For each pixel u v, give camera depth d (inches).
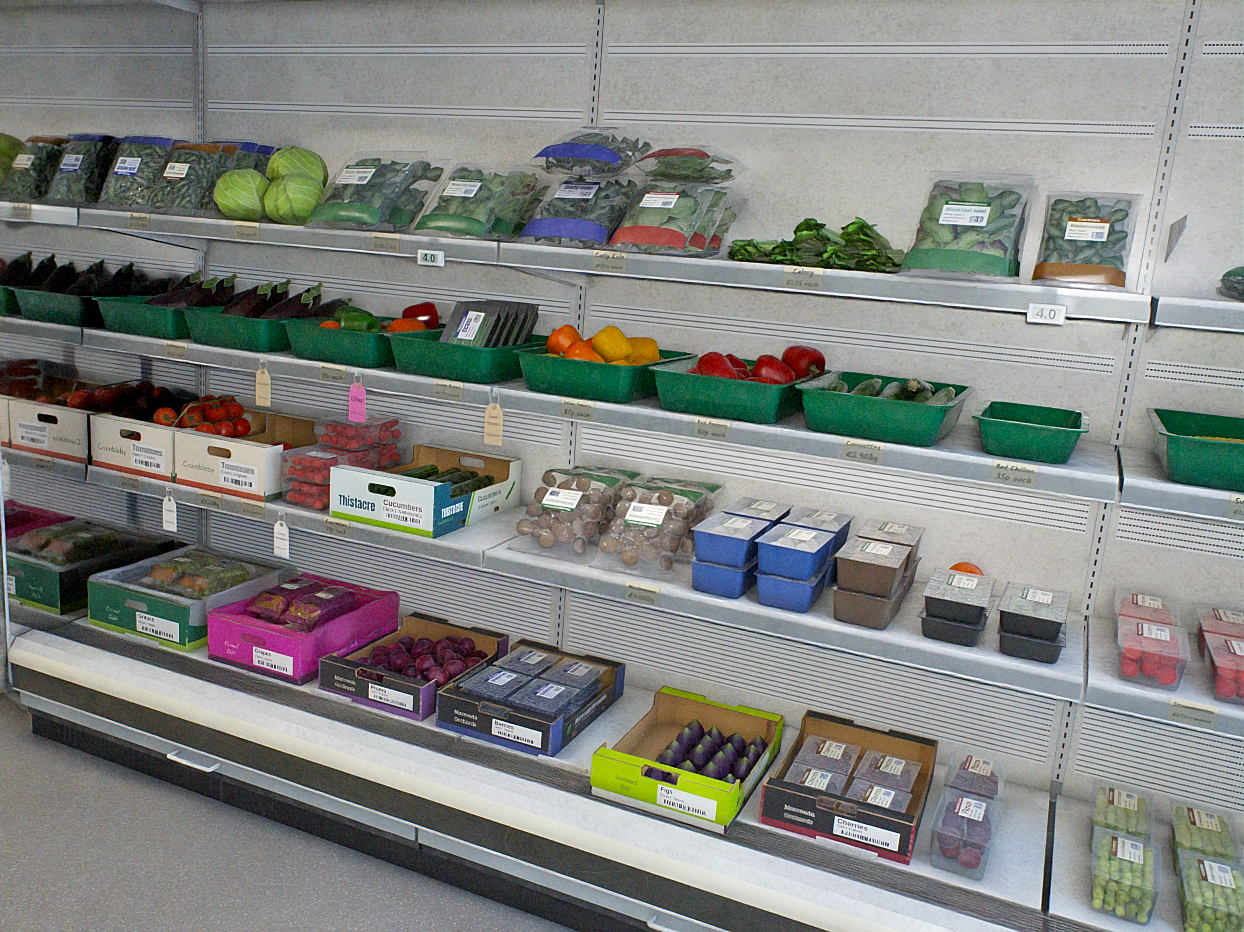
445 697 94.12
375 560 118.17
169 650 107.09
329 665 99.15
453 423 110.97
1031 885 77.52
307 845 94.33
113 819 96.05
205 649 107.94
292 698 98.74
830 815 80.70
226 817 97.72
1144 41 79.84
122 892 85.99
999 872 78.88
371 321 95.55
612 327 90.54
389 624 113.48
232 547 126.82
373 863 92.43
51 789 100.14
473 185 90.96
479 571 112.62
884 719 96.78
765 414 81.05
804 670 99.23
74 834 93.34
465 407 110.04
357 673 100.86
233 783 98.33
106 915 83.08
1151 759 87.84
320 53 110.40
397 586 117.48
